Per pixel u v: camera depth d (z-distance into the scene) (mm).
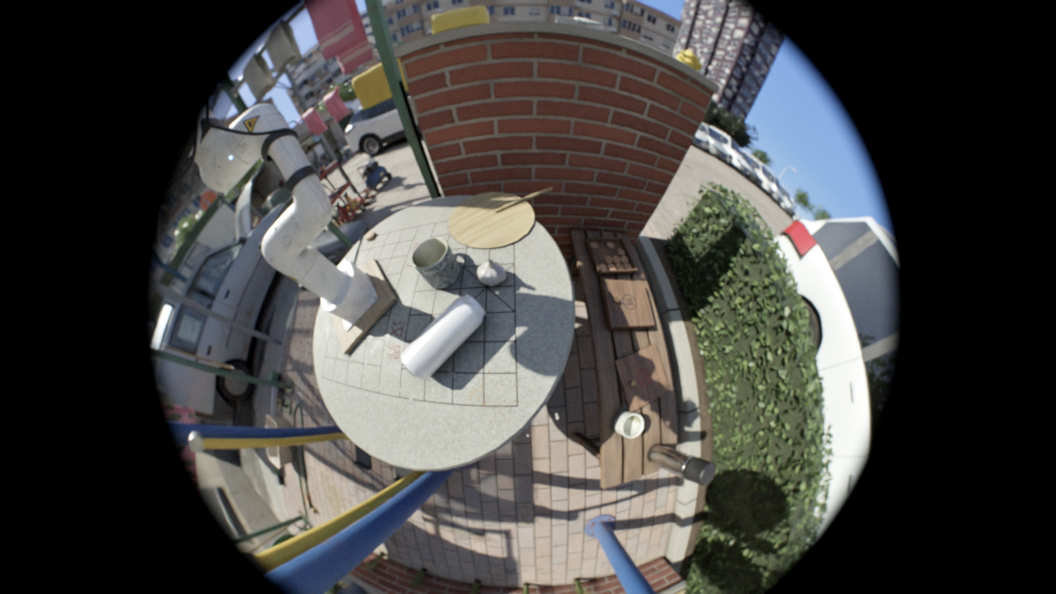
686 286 1045
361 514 162
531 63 229
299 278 188
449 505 626
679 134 346
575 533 533
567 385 950
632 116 344
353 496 524
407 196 1802
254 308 879
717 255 731
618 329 633
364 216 1726
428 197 1739
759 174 4335
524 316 360
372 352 325
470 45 163
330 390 278
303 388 833
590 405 897
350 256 455
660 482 629
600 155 504
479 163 539
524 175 599
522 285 389
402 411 278
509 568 395
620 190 638
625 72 213
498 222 467
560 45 172
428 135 405
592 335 636
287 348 971
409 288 392
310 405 783
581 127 415
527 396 297
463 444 259
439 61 189
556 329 348
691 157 3285
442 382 306
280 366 875
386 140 2911
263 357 873
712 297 802
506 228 456
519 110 370
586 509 614
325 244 1129
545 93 317
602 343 620
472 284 392
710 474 191
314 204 149
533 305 369
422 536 478
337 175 3171
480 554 452
